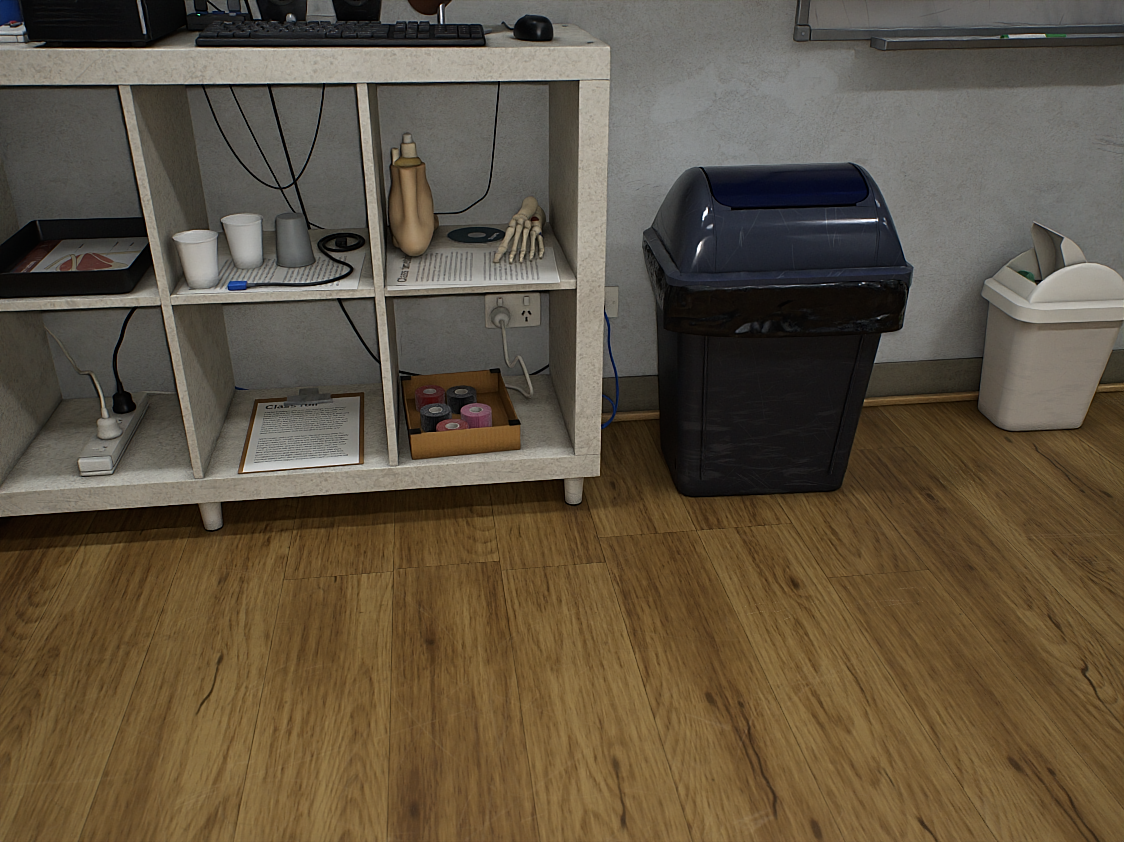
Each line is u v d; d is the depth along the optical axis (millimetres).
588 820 1287
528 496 2009
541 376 2225
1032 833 1276
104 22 1468
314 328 2134
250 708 1466
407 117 1966
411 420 2017
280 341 2136
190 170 1855
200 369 1835
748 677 1531
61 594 1711
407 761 1375
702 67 2004
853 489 2042
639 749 1397
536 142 2023
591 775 1354
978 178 2197
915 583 1753
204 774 1353
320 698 1485
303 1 1703
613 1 1924
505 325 2122
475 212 2070
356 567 1785
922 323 2341
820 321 1798
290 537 1871
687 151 2076
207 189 1974
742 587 1738
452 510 1959
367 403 2095
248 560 1803
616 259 2161
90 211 1962
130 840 1258
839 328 1801
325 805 1307
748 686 1513
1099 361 2200
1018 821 1293
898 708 1474
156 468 1842
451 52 1539
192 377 1771
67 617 1655
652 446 2204
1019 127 2157
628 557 1818
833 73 2047
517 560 1807
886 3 1986
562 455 1895
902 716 1459
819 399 1912
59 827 1276
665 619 1657
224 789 1330
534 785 1338
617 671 1541
